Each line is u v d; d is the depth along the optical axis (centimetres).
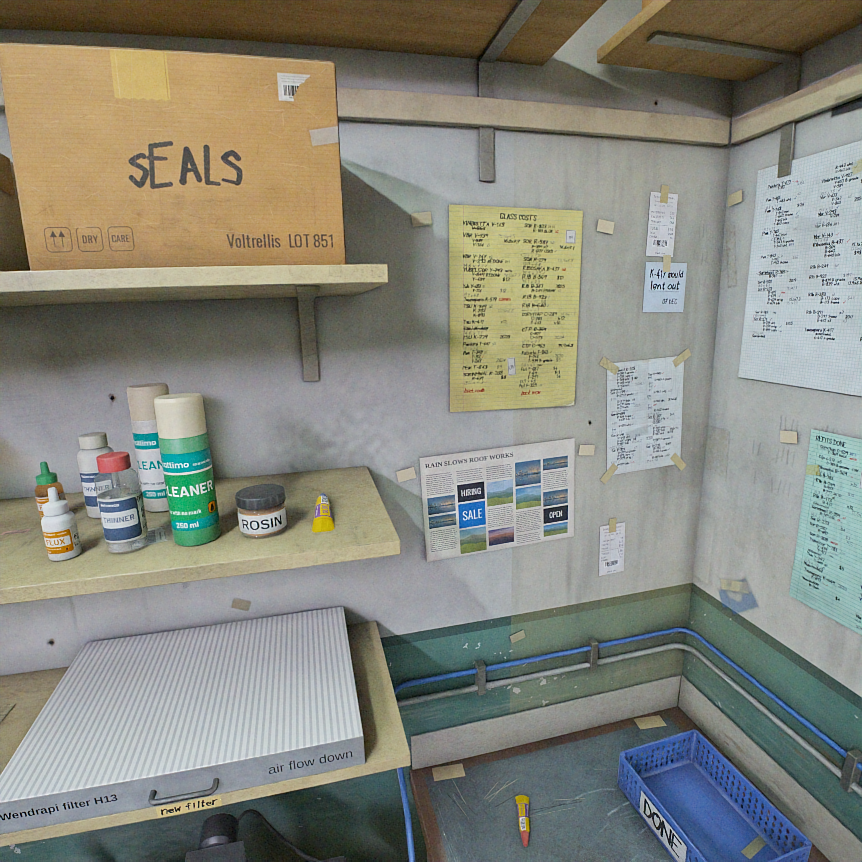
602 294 93.1
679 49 76.6
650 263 94.0
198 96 47.9
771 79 83.3
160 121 47.6
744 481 97.0
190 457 56.4
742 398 95.9
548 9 65.9
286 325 81.2
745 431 95.8
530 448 95.7
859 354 73.6
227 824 75.8
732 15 67.2
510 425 94.2
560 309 91.3
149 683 73.2
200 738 63.2
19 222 55.1
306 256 53.5
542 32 71.6
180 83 47.3
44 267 47.6
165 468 56.7
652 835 89.3
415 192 81.6
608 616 109.3
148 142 47.7
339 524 63.9
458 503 94.5
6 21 62.5
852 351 74.6
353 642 89.4
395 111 76.7
